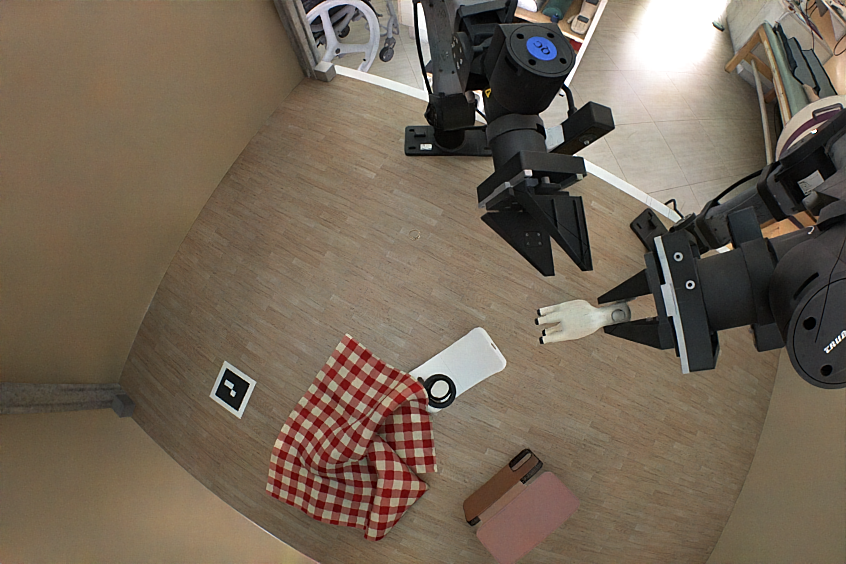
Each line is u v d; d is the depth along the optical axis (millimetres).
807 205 131
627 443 507
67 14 156
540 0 1218
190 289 563
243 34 460
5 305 224
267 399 519
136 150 389
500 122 284
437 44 430
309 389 525
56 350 339
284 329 549
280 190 613
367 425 466
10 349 239
